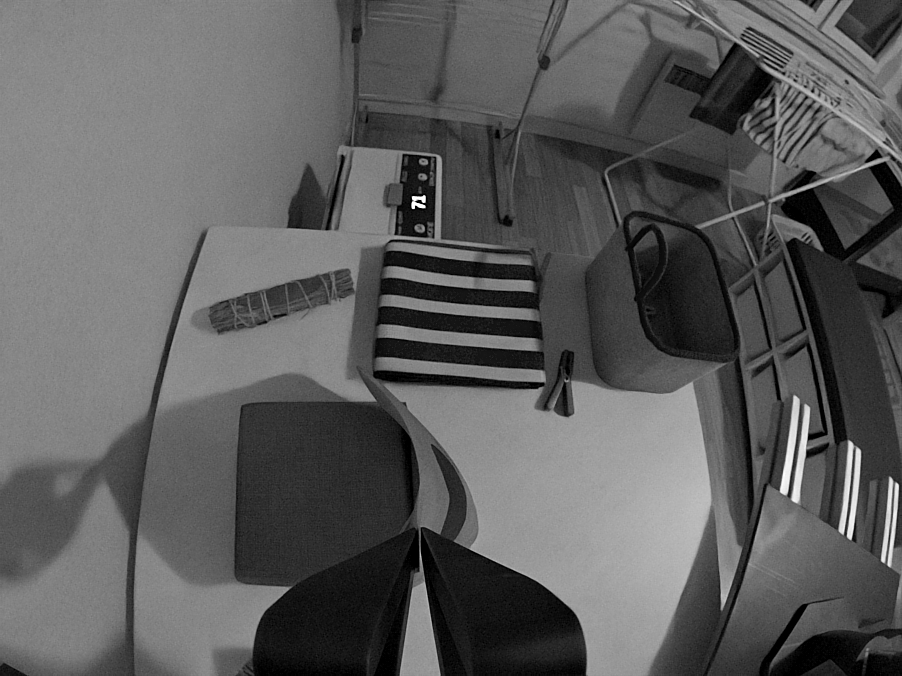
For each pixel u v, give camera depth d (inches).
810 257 45.45
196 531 11.93
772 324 50.20
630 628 12.88
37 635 5.80
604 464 15.70
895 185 49.07
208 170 17.43
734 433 52.06
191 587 11.03
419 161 34.30
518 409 16.12
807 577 12.79
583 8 49.69
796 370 44.71
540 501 14.66
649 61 56.77
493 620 2.36
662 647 12.61
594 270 18.38
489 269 17.51
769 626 11.68
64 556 7.88
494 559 13.46
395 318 15.61
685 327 17.98
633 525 14.75
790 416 16.60
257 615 11.16
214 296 15.83
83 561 8.72
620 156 74.50
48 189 7.45
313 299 15.71
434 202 32.66
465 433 15.34
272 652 1.99
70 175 8.23
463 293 16.83
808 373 42.42
